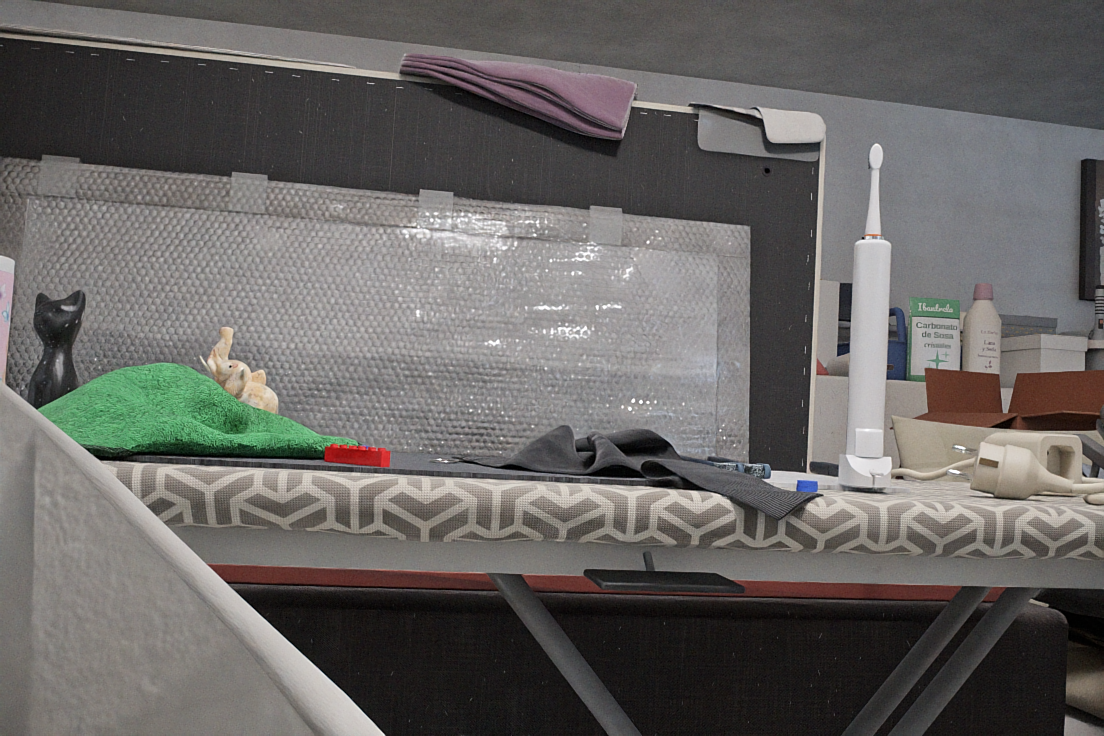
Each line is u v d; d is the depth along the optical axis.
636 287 1.502
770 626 1.010
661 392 1.485
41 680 0.066
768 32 2.898
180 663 0.066
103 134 1.423
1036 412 2.024
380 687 0.934
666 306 1.507
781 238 1.599
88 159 1.418
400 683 0.937
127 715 0.066
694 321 1.511
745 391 1.505
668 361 1.495
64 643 0.067
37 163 1.405
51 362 0.728
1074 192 3.546
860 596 1.084
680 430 1.482
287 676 0.068
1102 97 3.249
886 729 1.024
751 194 1.593
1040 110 3.415
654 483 0.638
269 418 0.702
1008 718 1.050
